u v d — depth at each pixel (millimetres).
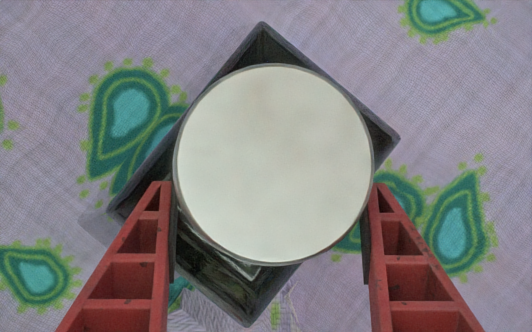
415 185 487
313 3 486
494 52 490
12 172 477
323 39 486
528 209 489
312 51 486
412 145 487
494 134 489
